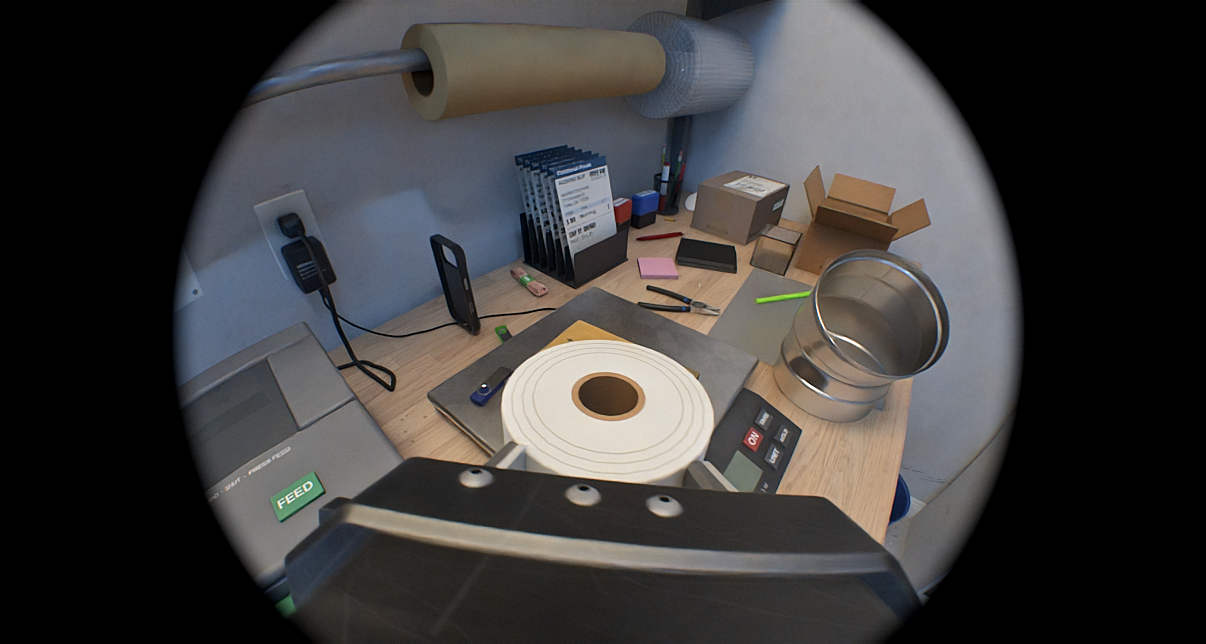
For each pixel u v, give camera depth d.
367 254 0.565
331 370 0.308
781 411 0.490
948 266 0.833
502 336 0.584
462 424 0.409
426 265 0.659
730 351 0.514
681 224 0.981
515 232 0.793
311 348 0.330
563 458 0.130
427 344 0.581
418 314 0.643
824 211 0.675
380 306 0.621
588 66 0.511
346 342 0.473
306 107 0.409
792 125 0.921
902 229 0.674
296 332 0.348
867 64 0.737
